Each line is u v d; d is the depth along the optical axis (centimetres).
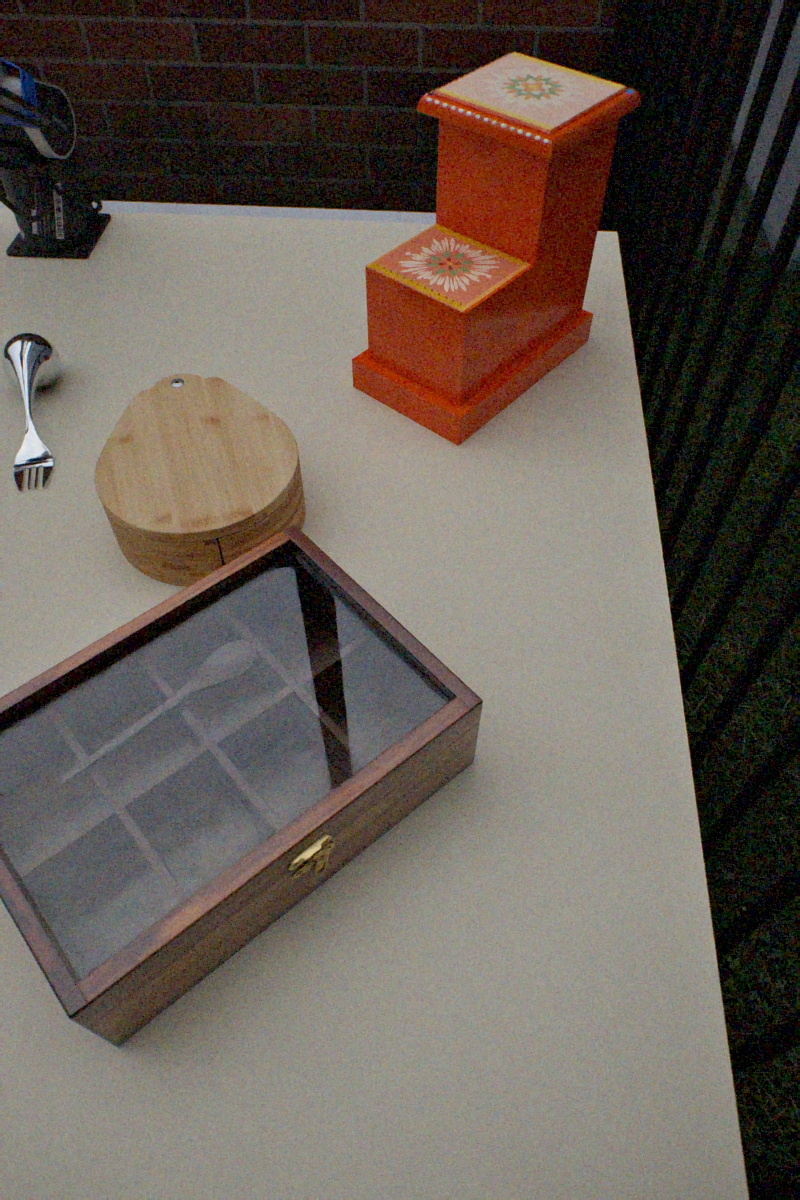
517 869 47.7
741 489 165.7
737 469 85.6
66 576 61.1
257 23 159.6
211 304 82.1
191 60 165.7
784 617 71.6
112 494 57.9
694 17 114.5
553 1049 42.1
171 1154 39.5
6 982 44.2
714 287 210.4
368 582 60.6
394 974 44.3
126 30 162.3
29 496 66.1
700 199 104.2
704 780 125.9
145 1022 42.5
